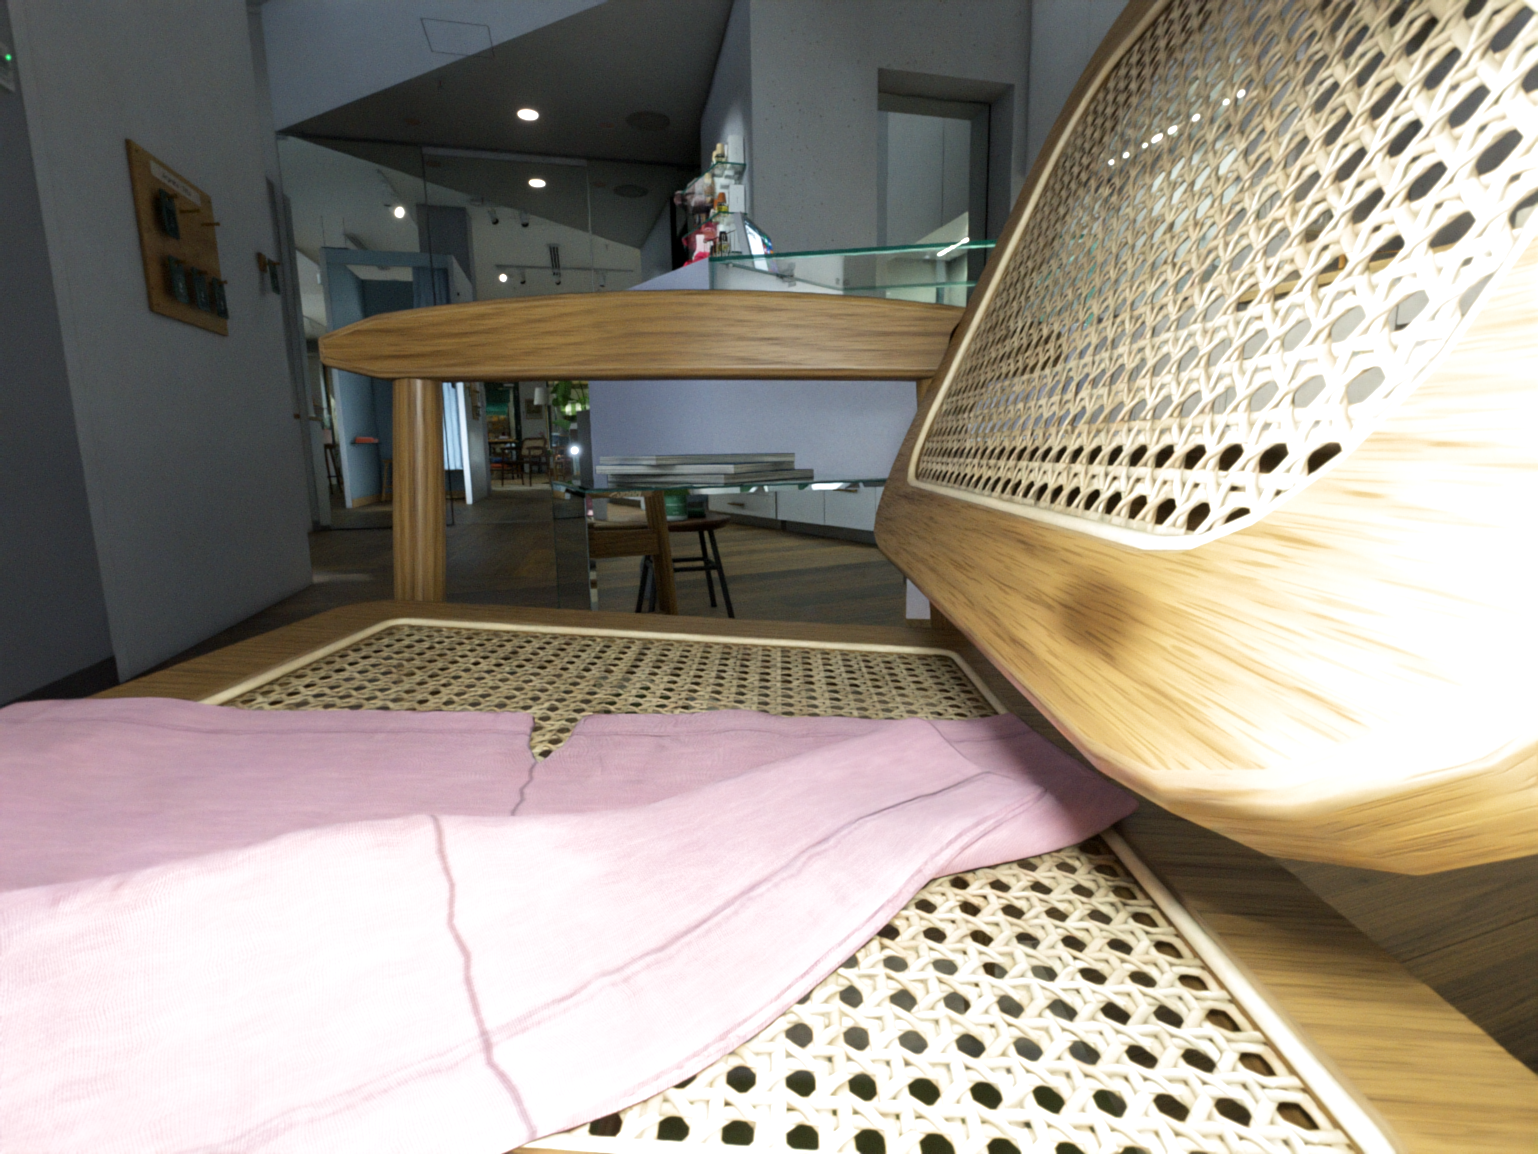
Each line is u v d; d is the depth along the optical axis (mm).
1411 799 84
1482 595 79
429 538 532
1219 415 157
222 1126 123
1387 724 83
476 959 158
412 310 497
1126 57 382
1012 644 190
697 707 362
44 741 263
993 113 3482
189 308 2007
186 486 1960
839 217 3202
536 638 473
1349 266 135
